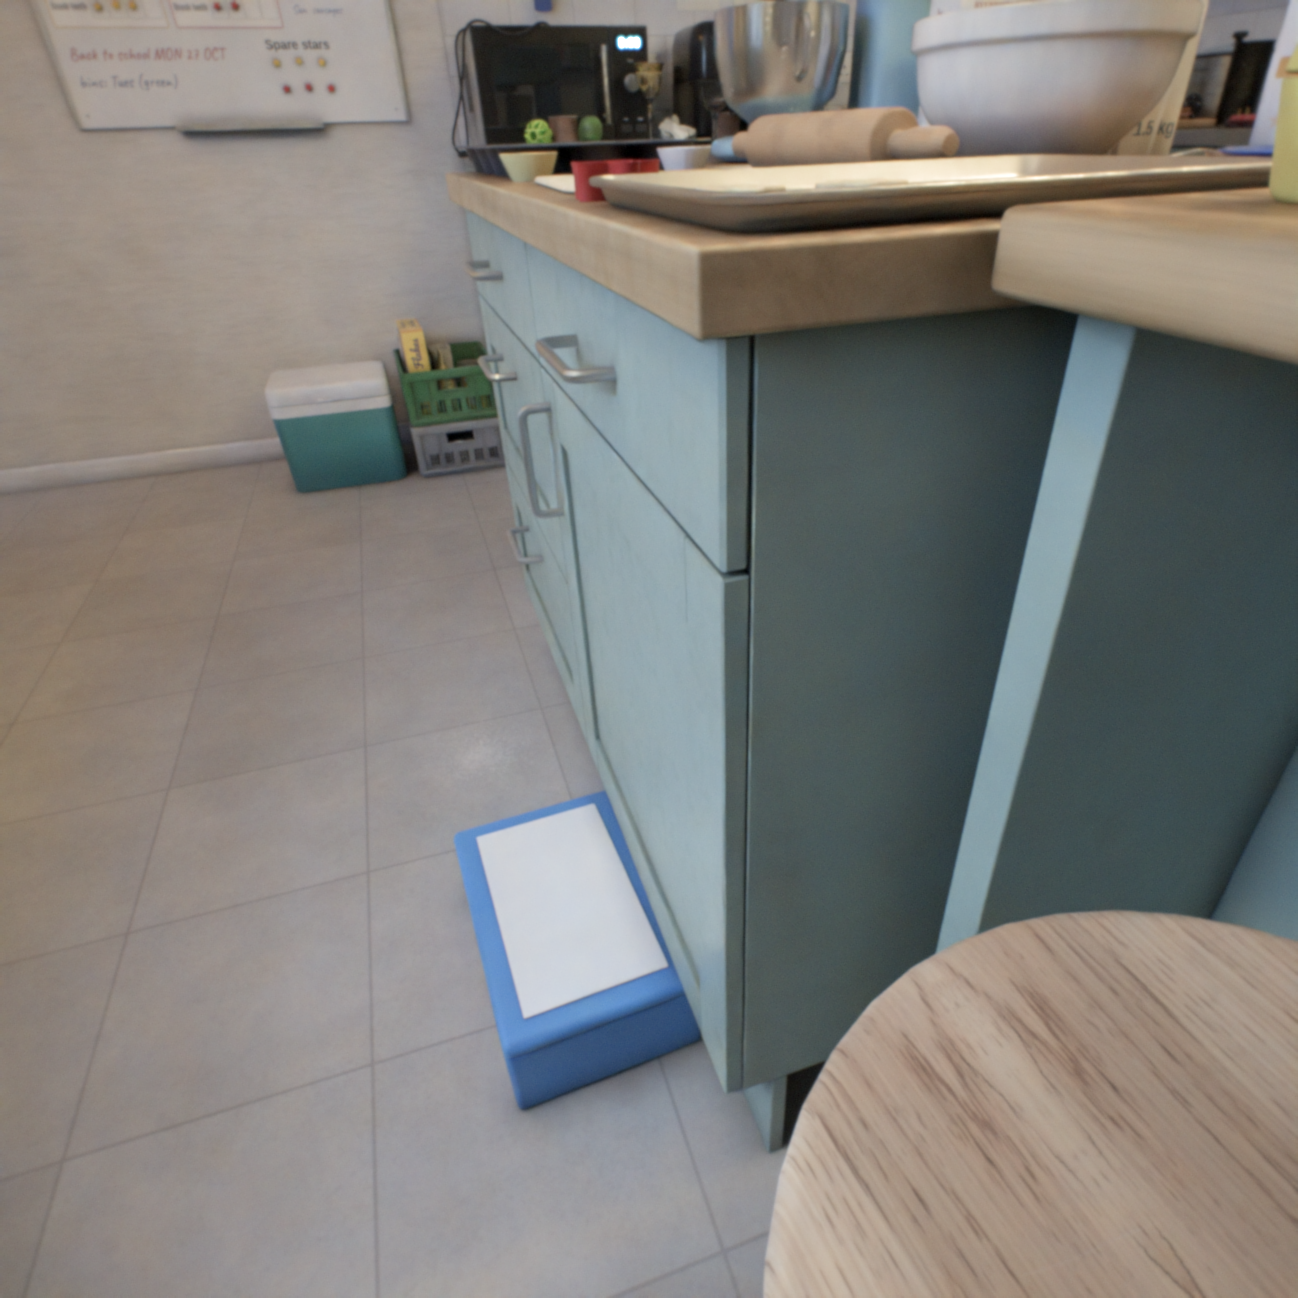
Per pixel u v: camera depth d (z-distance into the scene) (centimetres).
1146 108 76.0
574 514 96.4
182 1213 85.3
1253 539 46.4
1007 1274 24.6
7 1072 99.0
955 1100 28.9
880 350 43.1
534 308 88.9
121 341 259.8
